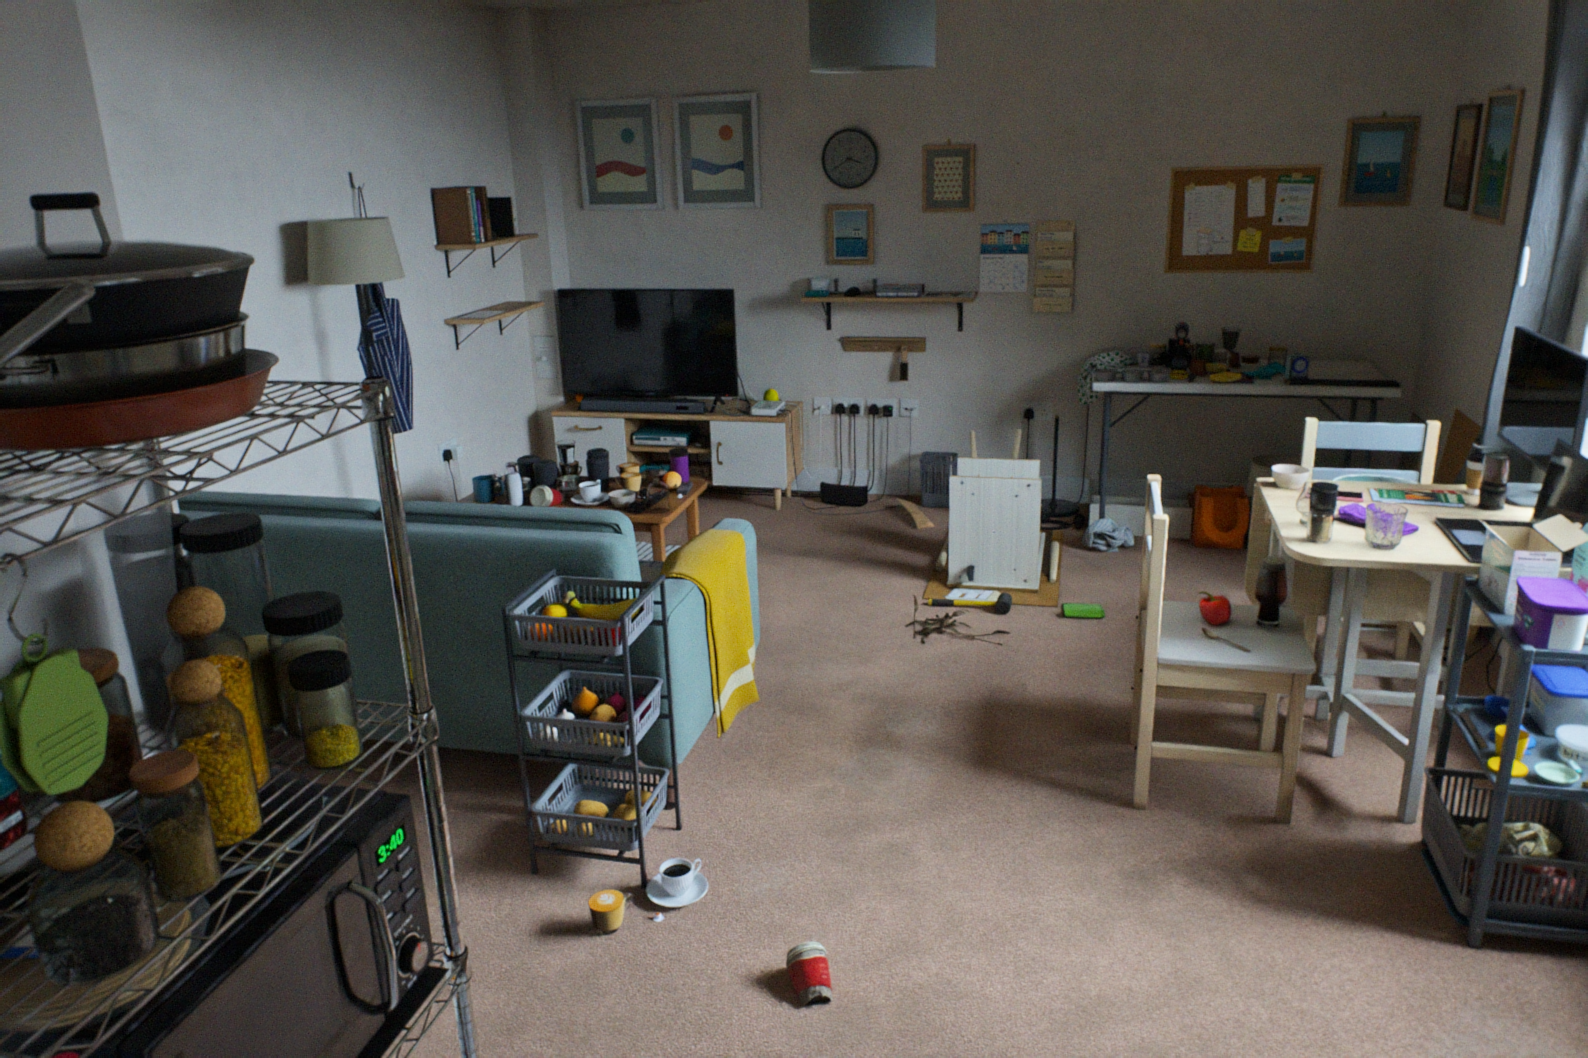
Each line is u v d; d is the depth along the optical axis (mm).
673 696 3039
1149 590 2942
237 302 1155
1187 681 2997
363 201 4496
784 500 5915
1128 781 3273
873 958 2598
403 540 1361
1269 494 3274
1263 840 2985
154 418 1064
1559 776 2486
